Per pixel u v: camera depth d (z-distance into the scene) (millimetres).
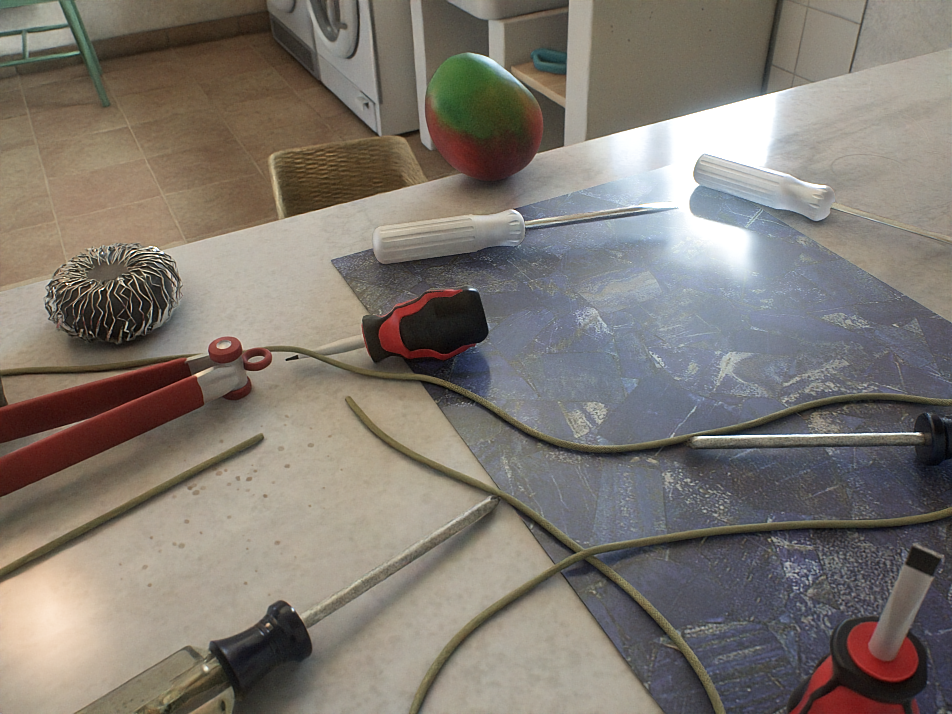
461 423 409
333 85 3125
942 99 701
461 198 592
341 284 511
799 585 331
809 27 1898
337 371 446
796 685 298
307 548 354
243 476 388
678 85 1955
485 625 323
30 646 322
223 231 2398
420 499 374
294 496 377
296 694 303
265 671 296
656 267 512
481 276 511
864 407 409
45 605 336
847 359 438
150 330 472
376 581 328
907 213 556
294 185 2249
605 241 538
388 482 382
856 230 541
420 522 363
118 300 454
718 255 521
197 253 545
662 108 1970
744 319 468
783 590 329
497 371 440
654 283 499
